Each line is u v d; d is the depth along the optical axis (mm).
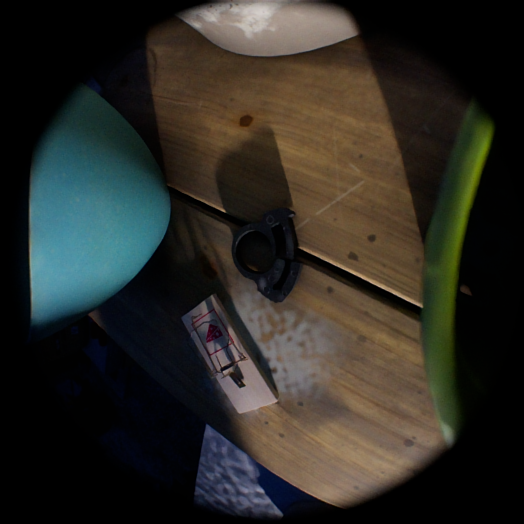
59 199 82
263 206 165
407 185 128
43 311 91
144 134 205
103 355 1300
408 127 123
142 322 236
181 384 224
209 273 192
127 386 1668
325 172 146
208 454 418
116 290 146
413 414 140
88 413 1629
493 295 112
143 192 133
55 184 79
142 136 206
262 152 161
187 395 223
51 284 88
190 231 195
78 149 88
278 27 113
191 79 177
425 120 119
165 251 209
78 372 1762
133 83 205
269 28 114
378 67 124
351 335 151
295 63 143
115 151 110
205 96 174
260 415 189
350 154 138
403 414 142
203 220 188
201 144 180
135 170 125
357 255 144
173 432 1507
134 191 124
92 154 95
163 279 214
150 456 1730
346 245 146
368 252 141
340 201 144
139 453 1804
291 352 170
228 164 173
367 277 143
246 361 180
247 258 176
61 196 82
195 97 177
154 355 235
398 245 134
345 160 140
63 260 90
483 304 115
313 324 161
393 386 144
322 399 165
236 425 202
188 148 186
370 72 126
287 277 155
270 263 169
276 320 172
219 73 166
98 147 99
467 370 55
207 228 187
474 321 101
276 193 160
